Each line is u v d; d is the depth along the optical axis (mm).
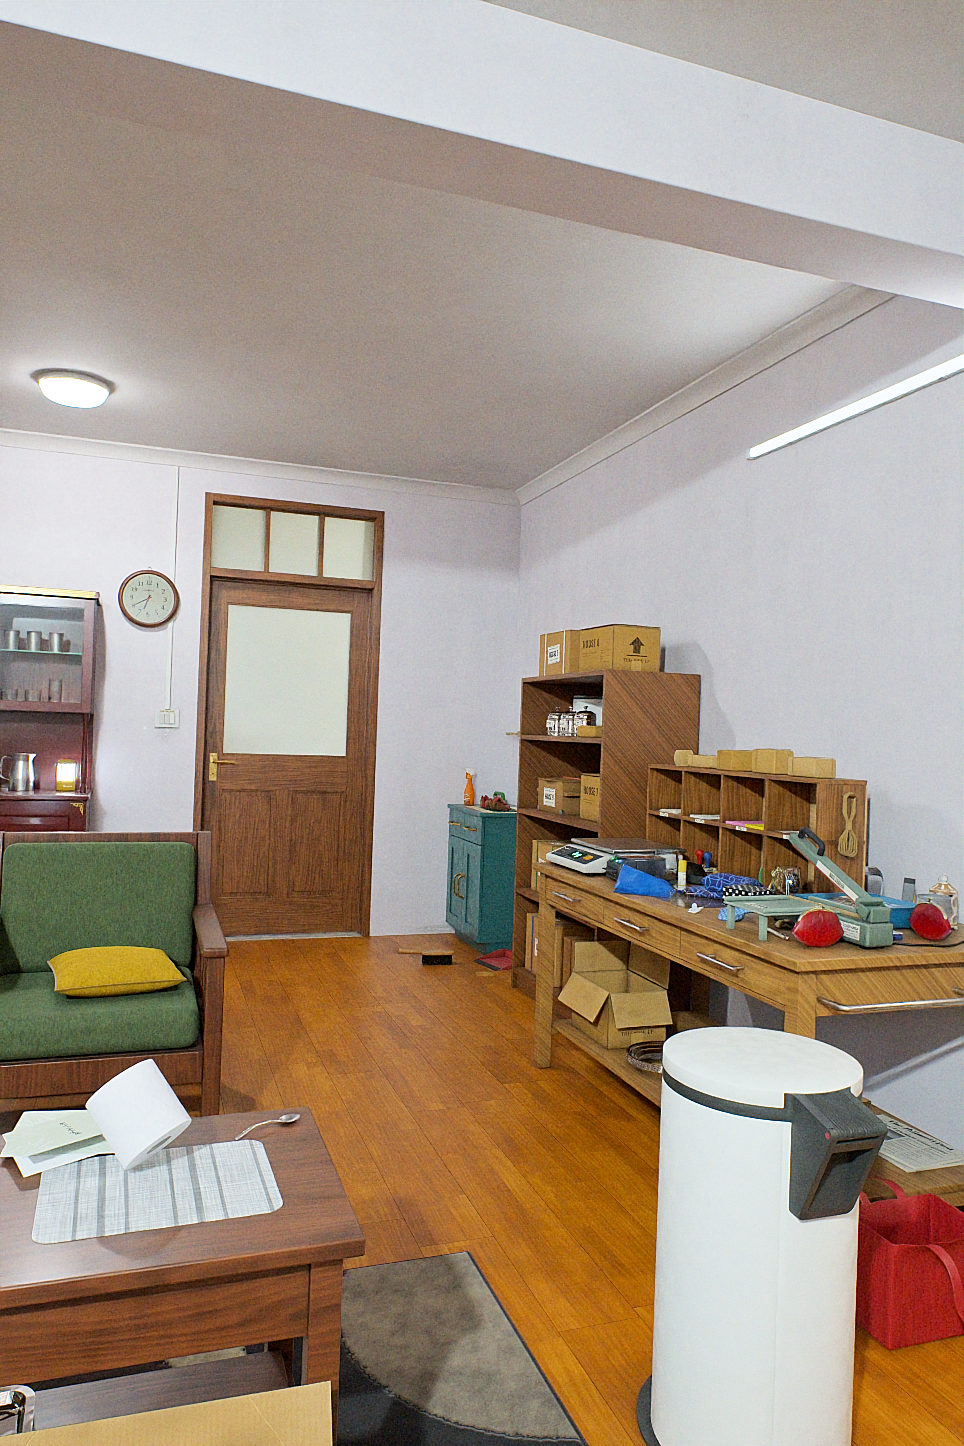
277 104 1920
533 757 4818
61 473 5285
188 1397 1570
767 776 3131
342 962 5179
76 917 3200
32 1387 1813
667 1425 1687
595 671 4035
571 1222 2511
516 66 2028
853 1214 1648
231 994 4498
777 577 3633
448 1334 2015
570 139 2069
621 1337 2038
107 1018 2725
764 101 2227
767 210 2243
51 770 5252
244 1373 1632
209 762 5649
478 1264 2298
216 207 2847
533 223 2874
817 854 2570
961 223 2417
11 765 5049
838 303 3282
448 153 2064
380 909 5878
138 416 4844
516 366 4005
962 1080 2745
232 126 1996
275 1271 1326
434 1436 1724
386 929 5891
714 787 3658
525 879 4807
